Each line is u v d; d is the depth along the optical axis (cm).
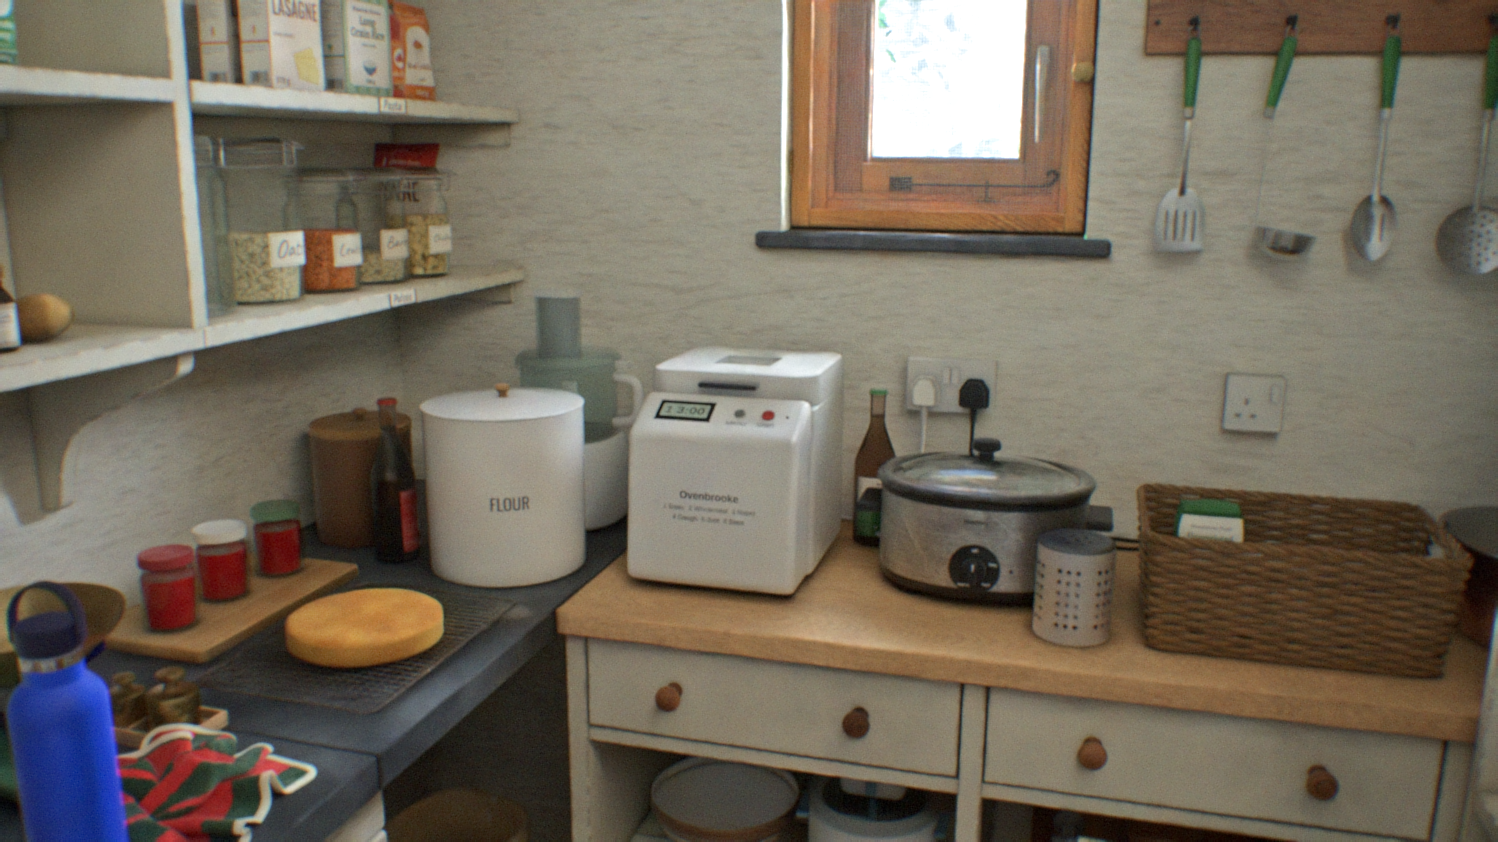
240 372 181.8
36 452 145.6
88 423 142.4
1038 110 193.2
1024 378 193.4
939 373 193.7
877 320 198.2
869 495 176.6
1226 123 177.0
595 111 204.4
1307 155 174.8
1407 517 160.0
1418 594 139.3
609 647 165.2
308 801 113.8
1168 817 148.2
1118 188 183.3
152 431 164.8
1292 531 164.8
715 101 198.2
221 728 127.9
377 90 171.7
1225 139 177.5
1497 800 129.4
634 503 169.5
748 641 156.2
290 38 154.5
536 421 167.6
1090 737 148.3
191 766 111.4
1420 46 166.2
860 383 201.3
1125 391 189.4
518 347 217.9
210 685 138.7
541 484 169.9
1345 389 180.1
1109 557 150.3
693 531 167.5
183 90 130.7
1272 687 139.9
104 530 157.5
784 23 192.9
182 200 131.9
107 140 132.9
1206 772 145.2
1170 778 146.6
